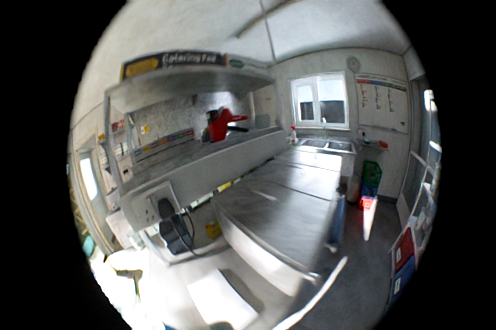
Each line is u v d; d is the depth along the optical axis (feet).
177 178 0.963
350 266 1.989
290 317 1.353
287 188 1.169
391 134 2.527
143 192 0.679
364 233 2.738
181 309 0.411
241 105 8.742
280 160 1.904
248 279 0.886
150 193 0.673
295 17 2.122
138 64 0.486
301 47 4.248
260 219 0.832
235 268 1.021
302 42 3.759
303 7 1.518
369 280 0.989
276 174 1.472
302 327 0.914
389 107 2.228
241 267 1.032
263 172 1.589
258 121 9.546
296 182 1.214
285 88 6.812
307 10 1.605
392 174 2.763
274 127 2.219
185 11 1.150
